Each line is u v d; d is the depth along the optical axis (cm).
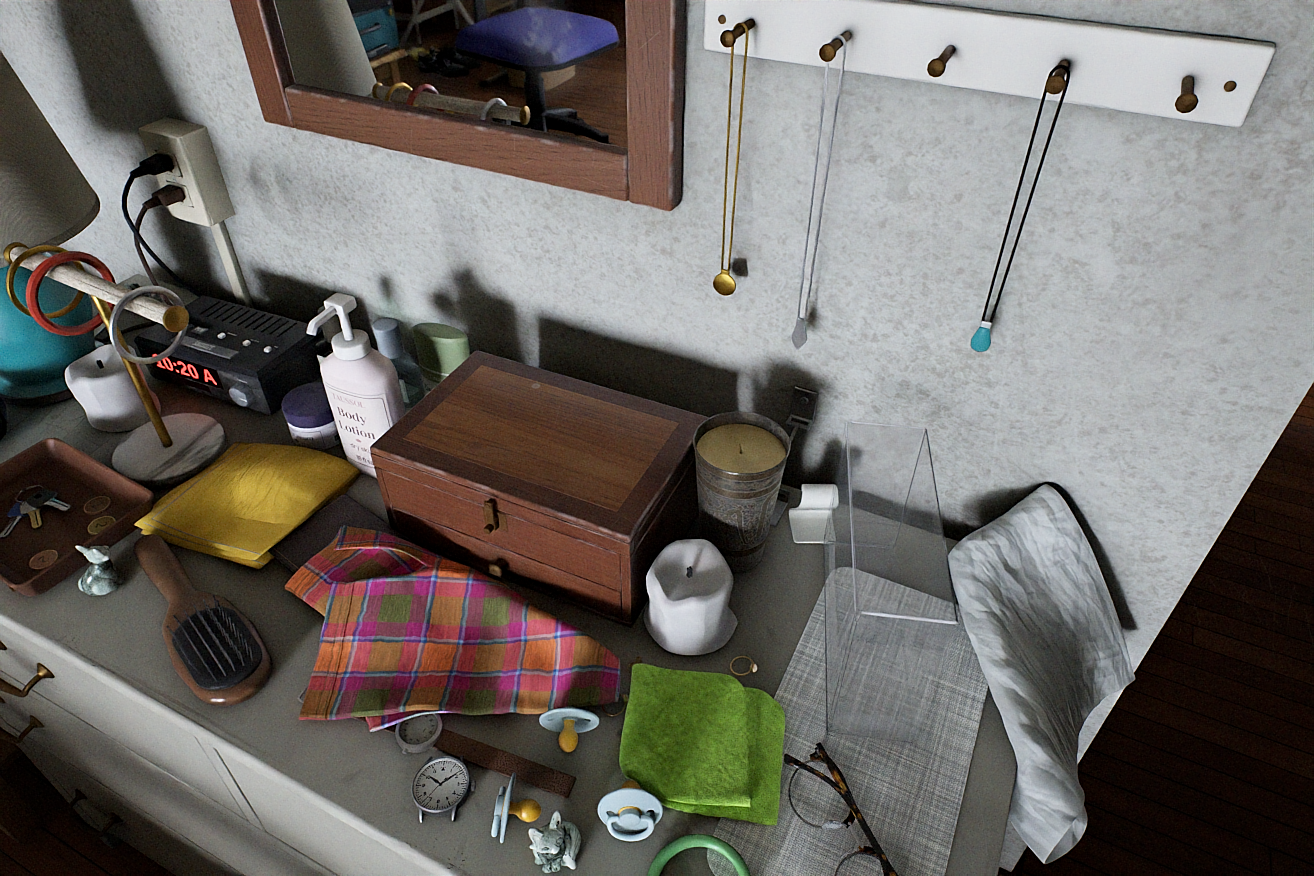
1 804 140.0
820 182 71.7
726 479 71.4
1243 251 60.4
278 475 86.4
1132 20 55.6
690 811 62.1
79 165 119.7
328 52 86.0
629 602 72.9
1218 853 144.7
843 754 65.8
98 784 113.2
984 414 77.4
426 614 74.2
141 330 111.8
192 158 102.4
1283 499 210.0
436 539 80.5
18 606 77.1
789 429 88.8
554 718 65.6
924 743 66.5
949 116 64.1
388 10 79.8
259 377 94.2
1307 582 189.9
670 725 67.1
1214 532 73.8
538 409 80.3
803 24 63.7
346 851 74.3
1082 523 79.3
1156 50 54.8
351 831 69.7
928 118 64.9
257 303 119.5
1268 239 59.3
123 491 86.5
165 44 97.9
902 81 64.2
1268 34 52.9
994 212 66.7
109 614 76.4
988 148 64.2
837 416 85.0
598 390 82.6
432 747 66.3
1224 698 167.5
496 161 83.0
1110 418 72.1
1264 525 203.3
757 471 72.6
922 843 60.6
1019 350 72.3
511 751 66.3
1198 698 167.5
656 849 60.5
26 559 80.9
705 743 65.9
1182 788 153.4
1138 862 143.5
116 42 101.4
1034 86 59.1
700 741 66.0
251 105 97.2
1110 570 80.9
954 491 83.8
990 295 66.8
